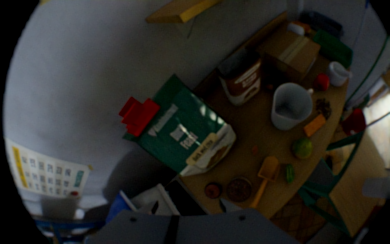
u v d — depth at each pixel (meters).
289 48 0.398
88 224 0.350
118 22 0.195
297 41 0.394
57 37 0.091
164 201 0.456
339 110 0.329
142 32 0.259
